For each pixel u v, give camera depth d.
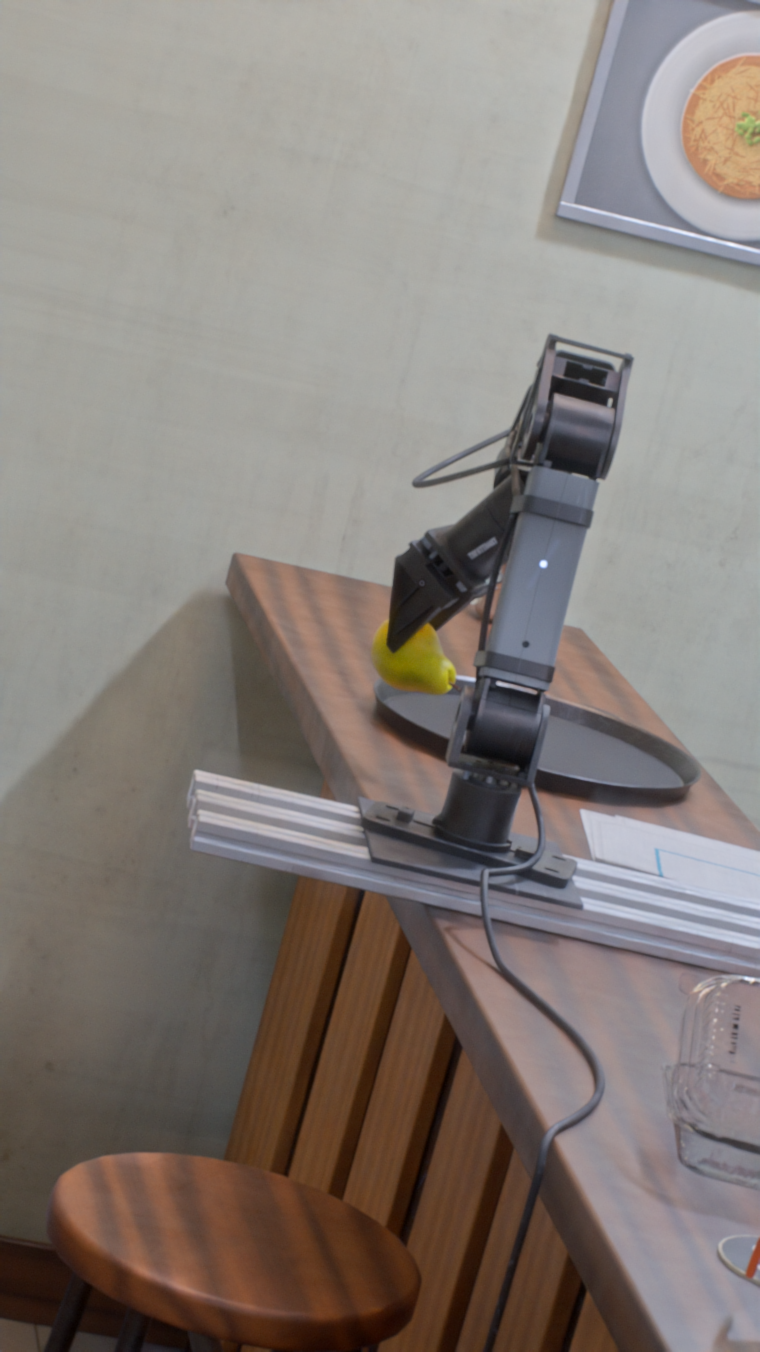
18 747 4.415
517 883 3.079
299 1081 4.254
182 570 4.390
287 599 4.180
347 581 4.379
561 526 3.128
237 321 4.320
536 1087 2.672
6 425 4.308
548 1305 3.089
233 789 3.171
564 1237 2.488
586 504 3.126
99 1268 2.932
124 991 4.521
